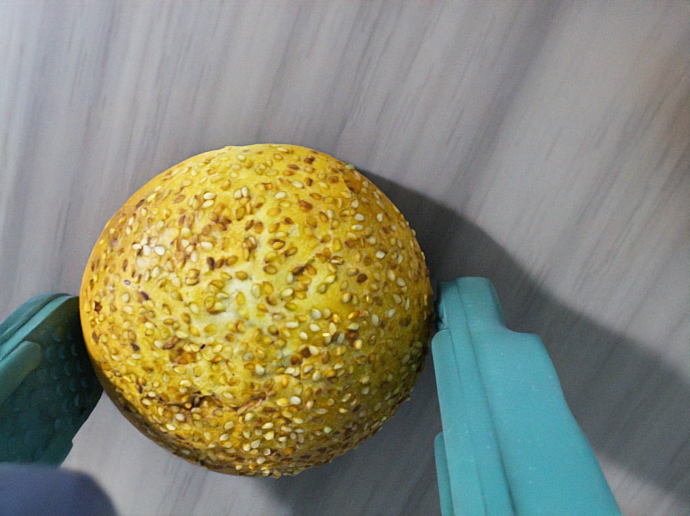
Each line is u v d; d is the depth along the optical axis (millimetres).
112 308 103
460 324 98
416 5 111
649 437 139
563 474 65
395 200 124
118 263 104
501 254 126
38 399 109
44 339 112
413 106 117
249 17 114
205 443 108
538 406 76
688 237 121
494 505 63
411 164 121
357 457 149
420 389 140
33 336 110
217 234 97
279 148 107
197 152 124
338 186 103
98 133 125
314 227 97
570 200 121
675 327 129
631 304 128
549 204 122
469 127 118
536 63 112
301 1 112
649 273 125
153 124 123
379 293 101
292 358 98
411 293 107
